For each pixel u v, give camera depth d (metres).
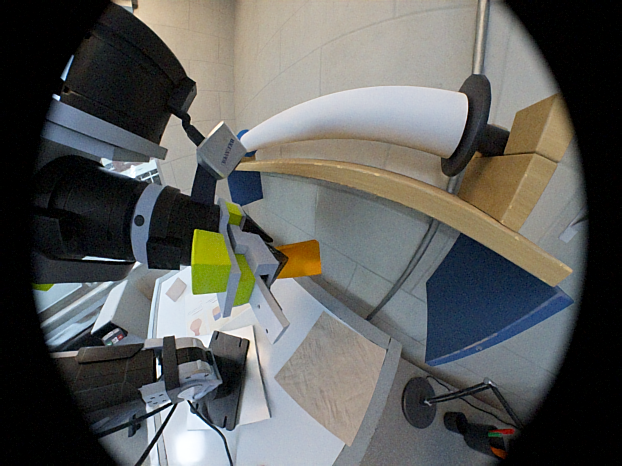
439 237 0.168
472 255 0.085
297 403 0.137
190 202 0.062
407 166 0.179
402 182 0.071
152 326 0.158
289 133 0.204
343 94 0.110
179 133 0.378
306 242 0.160
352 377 0.178
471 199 0.066
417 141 0.086
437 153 0.079
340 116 0.125
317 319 0.313
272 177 0.538
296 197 0.469
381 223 0.269
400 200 0.077
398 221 0.235
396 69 0.100
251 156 0.473
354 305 0.461
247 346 0.221
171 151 0.381
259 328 0.279
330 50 0.146
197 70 0.262
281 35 0.169
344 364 0.207
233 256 0.062
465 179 0.079
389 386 0.139
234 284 0.054
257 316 0.064
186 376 0.059
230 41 0.269
